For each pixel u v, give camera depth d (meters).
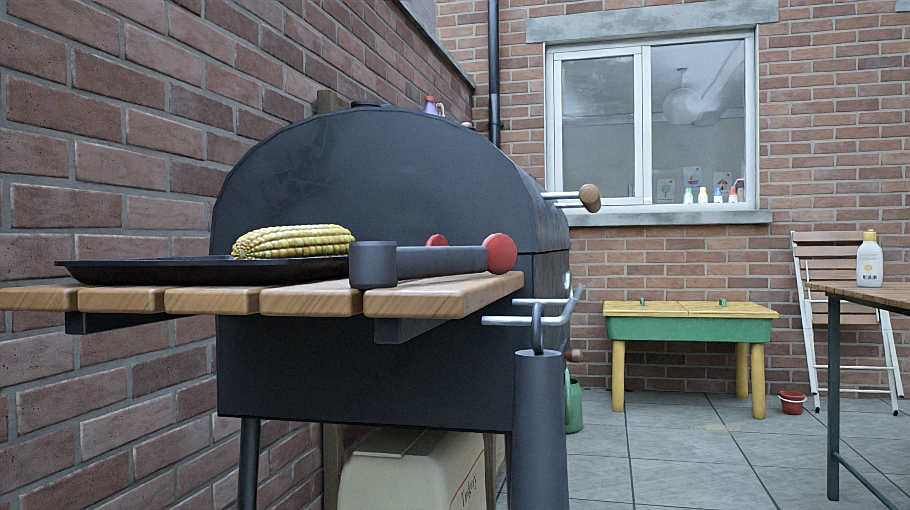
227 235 0.762
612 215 3.643
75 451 0.977
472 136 0.687
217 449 1.333
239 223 0.758
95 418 1.015
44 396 0.921
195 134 1.267
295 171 0.739
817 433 2.796
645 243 3.657
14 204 0.876
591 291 3.737
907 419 2.985
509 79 3.826
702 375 3.598
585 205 0.876
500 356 0.688
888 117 3.338
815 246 3.377
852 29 3.372
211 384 1.313
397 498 0.798
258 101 1.502
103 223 1.035
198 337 1.275
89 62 1.006
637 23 3.631
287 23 1.636
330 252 0.592
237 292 0.426
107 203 1.044
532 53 3.788
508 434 0.688
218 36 1.345
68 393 0.963
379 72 2.300
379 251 0.420
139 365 1.113
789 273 3.476
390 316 0.401
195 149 1.267
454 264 0.502
